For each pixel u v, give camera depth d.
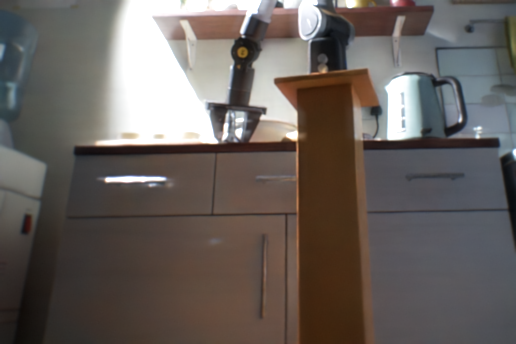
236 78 1.176
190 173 1.109
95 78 1.682
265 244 1.009
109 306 1.004
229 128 1.221
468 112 1.611
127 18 1.773
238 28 1.661
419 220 1.063
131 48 1.725
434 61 1.693
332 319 0.729
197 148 1.131
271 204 1.080
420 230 1.055
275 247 1.045
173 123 1.615
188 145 1.134
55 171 1.557
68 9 1.790
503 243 1.043
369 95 0.923
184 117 1.623
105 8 1.790
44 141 1.596
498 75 1.663
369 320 0.765
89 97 1.655
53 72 1.692
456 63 1.680
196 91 1.659
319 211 0.793
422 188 1.090
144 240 1.053
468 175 1.100
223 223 1.065
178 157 1.123
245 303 1.003
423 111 1.274
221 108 1.172
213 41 1.732
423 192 1.086
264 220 1.067
